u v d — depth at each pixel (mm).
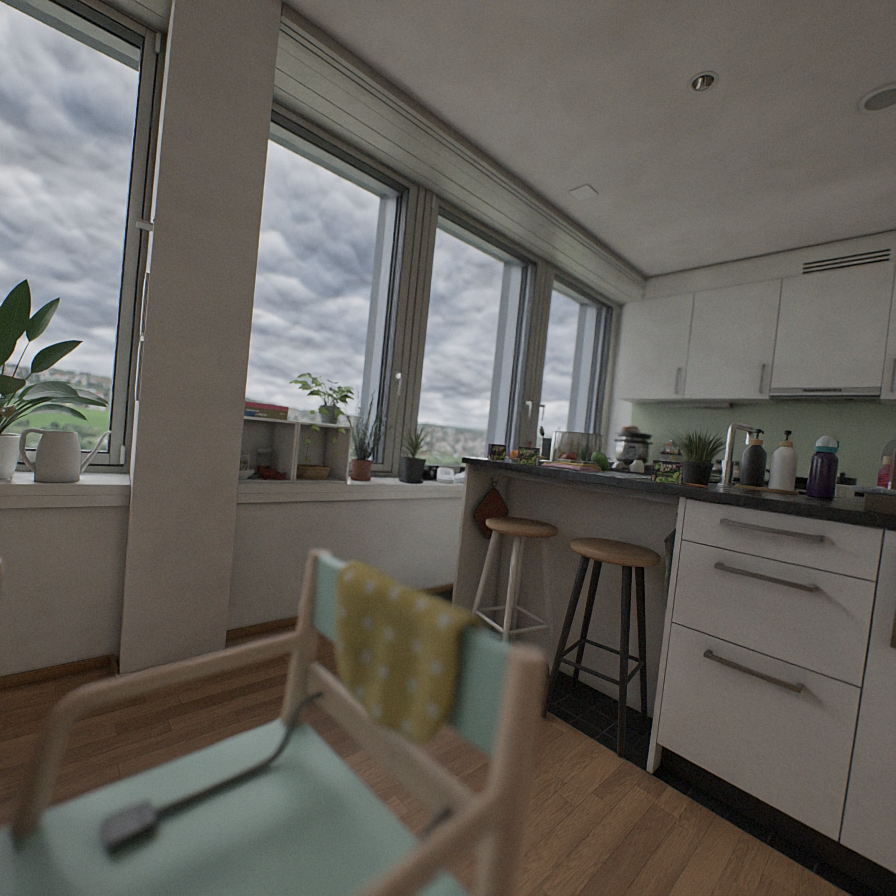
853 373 2885
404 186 2719
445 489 2706
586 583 1860
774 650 1137
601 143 2297
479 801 346
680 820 1177
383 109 2154
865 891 1010
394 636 465
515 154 2457
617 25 1645
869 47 1613
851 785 1012
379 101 2088
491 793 354
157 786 474
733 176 2447
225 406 1676
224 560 1723
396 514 2492
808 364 3063
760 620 1163
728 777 1195
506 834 351
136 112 1797
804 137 2099
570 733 1507
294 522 2084
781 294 3198
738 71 1783
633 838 1108
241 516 1917
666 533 1634
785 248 3179
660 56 1755
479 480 2050
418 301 2860
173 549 1598
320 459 2457
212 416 1648
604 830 1125
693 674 1274
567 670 1903
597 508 1841
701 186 2568
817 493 1435
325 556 591
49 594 1500
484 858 358
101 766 1165
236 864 399
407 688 453
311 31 1761
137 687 456
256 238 1695
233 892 374
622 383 4058
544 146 2367
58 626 1524
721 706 1218
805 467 3303
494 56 1837
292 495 2045
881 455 2998
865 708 1004
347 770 526
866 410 3066
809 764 1071
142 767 1177
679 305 3721
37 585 1477
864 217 2690
